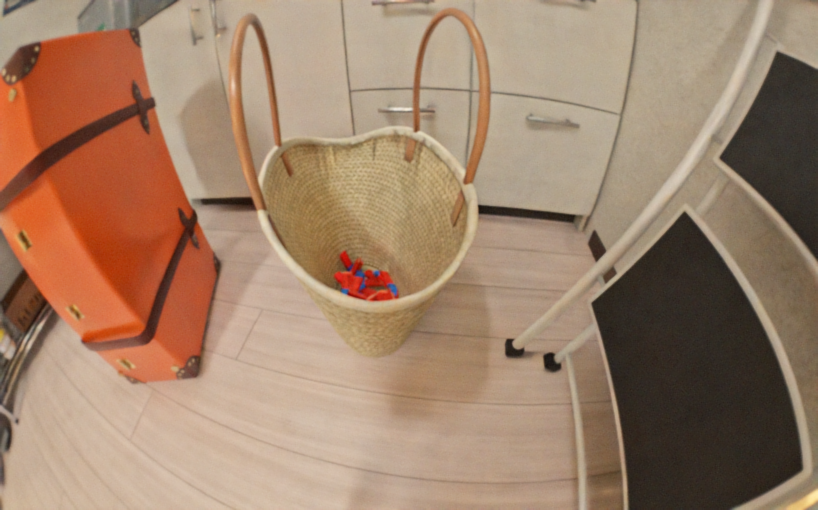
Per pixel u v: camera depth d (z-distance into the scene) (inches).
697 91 11.37
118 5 14.81
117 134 12.32
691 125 12.94
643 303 10.31
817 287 3.42
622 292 11.82
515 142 26.92
